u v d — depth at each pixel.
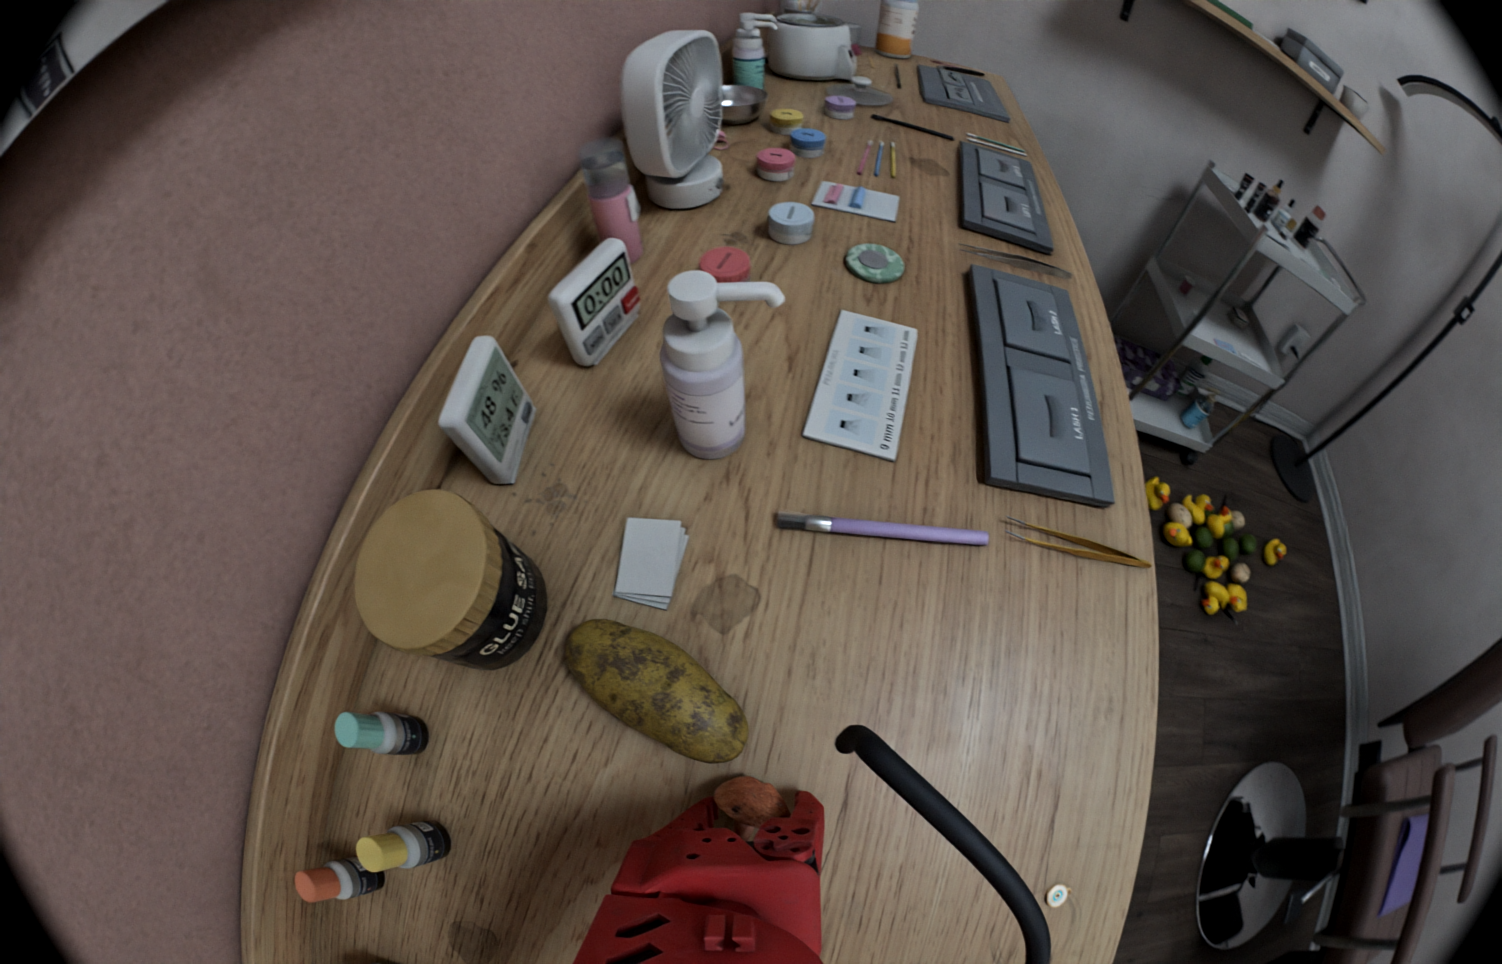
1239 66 0.486
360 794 0.202
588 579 0.269
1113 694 0.233
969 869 0.196
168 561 0.113
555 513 0.287
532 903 0.186
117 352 0.075
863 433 0.307
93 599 0.070
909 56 0.717
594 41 0.312
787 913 0.116
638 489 0.294
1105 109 0.771
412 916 0.171
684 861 0.124
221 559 0.144
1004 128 0.567
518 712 0.234
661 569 0.267
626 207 0.343
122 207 0.055
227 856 0.114
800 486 0.295
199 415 0.124
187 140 0.071
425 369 0.265
